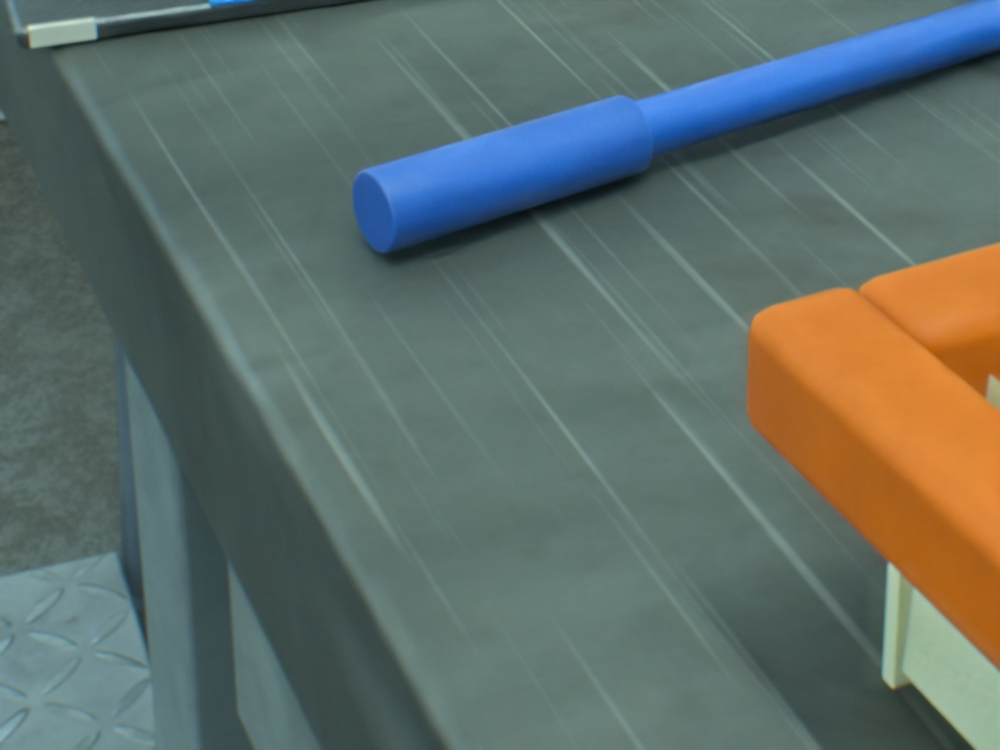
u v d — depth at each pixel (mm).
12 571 1733
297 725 548
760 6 422
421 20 416
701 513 286
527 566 276
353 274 336
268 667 567
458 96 389
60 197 421
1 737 1209
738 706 255
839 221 351
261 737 587
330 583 285
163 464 622
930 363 236
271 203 355
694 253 342
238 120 380
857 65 382
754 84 371
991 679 243
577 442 299
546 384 311
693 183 361
